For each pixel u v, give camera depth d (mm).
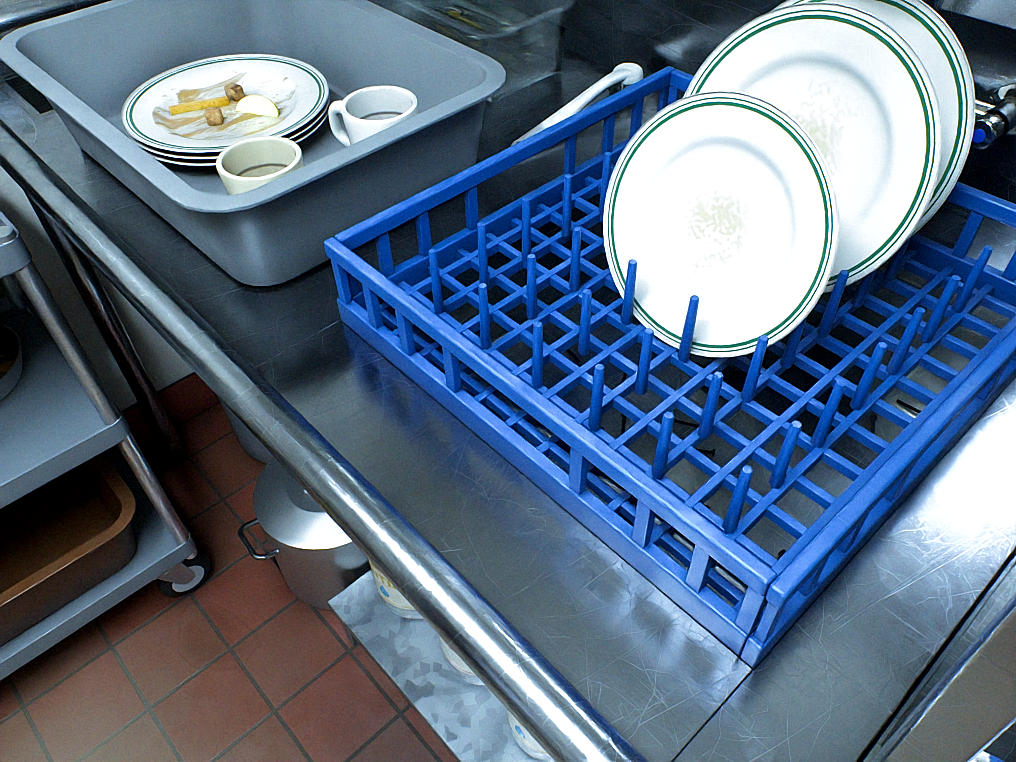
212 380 666
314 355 779
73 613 1348
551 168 1002
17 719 1403
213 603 1544
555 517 644
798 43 721
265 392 645
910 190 684
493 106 1114
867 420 897
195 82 1094
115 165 944
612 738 456
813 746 520
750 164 673
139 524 1493
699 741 523
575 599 594
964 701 319
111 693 1429
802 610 573
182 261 885
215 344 684
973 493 653
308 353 781
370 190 854
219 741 1367
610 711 537
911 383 716
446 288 883
